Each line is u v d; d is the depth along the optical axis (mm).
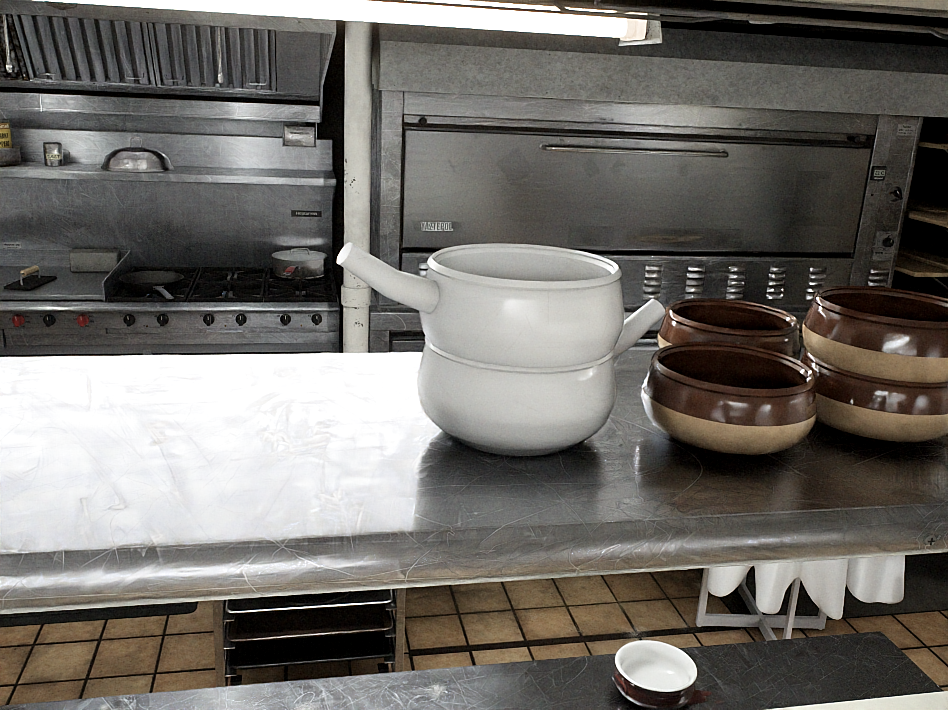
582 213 3094
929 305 649
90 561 428
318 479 517
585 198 3080
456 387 538
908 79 3028
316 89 3906
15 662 2795
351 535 458
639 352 796
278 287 3836
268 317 3592
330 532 459
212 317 3528
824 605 2697
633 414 645
